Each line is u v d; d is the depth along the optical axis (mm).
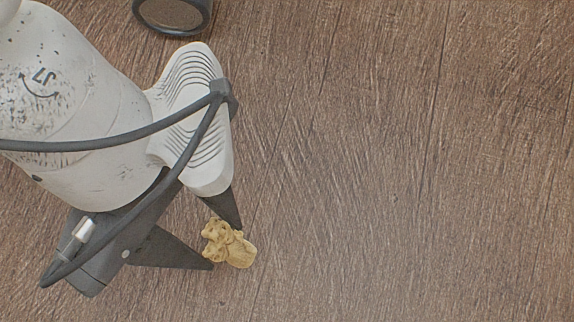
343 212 727
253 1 775
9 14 253
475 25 765
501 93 749
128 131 356
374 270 715
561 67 754
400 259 717
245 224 727
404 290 710
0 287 719
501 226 721
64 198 376
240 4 775
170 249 482
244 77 758
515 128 742
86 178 354
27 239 728
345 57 761
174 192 439
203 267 540
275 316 708
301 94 753
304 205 729
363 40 764
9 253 725
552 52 757
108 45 768
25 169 350
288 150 741
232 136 745
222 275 717
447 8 770
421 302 708
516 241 718
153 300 713
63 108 312
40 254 724
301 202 730
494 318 703
